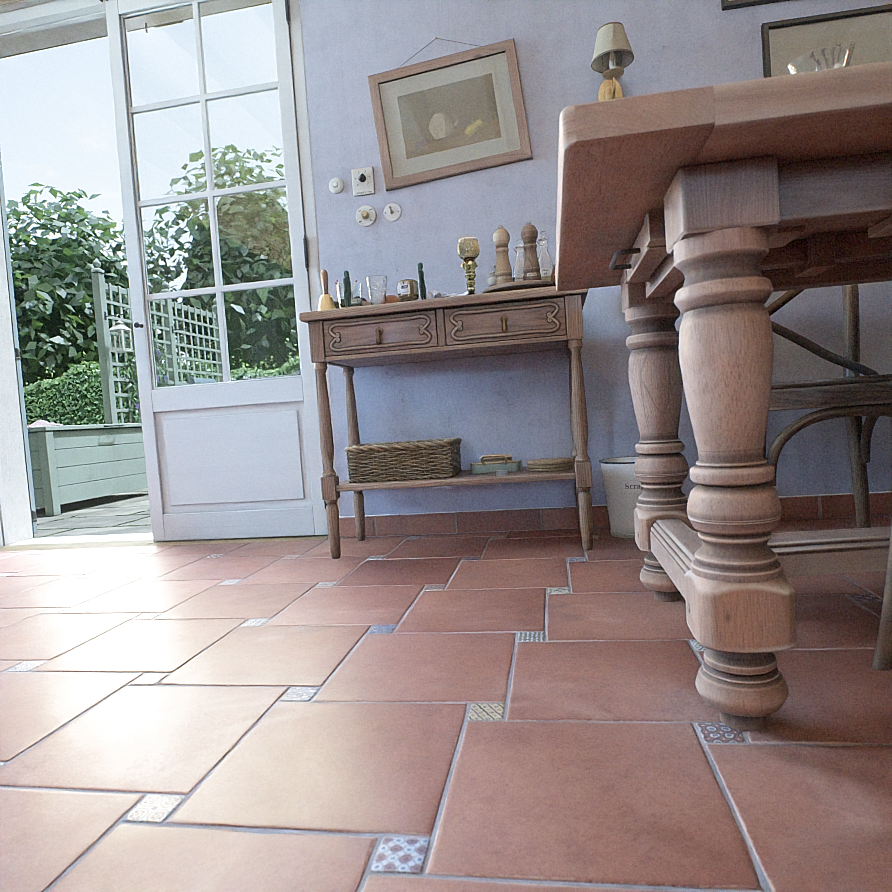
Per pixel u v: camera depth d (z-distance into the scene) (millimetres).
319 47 2361
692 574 859
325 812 725
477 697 995
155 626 1483
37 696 1115
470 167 2277
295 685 1091
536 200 2264
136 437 4731
